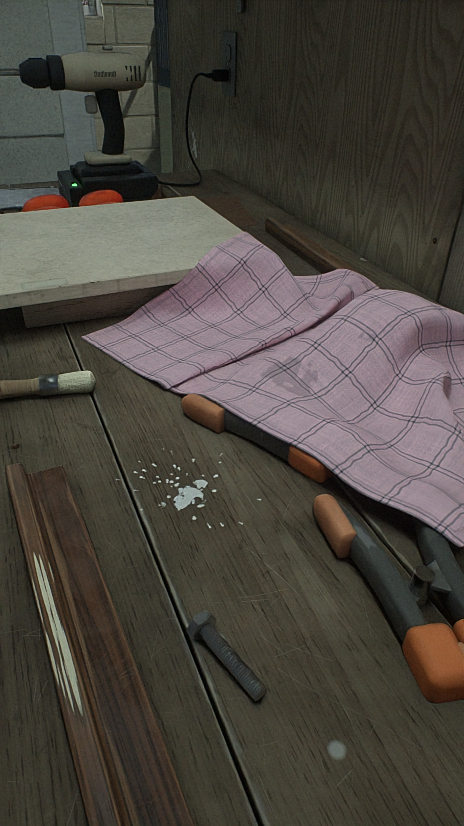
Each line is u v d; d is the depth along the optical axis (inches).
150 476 18.60
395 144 31.08
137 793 10.75
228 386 22.13
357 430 19.14
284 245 37.12
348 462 17.81
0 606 14.45
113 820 9.95
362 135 33.51
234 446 19.95
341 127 35.23
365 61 31.95
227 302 28.12
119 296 27.54
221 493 18.01
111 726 11.74
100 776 10.51
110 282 25.65
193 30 53.04
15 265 26.66
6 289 24.40
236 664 12.85
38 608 13.50
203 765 11.50
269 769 11.49
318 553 16.09
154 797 10.70
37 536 15.23
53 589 13.86
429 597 15.14
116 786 10.82
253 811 11.31
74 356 24.87
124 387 22.92
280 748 11.82
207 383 23.05
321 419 19.45
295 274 33.08
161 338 26.24
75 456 19.31
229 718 12.30
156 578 15.24
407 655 13.07
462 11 25.35
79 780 10.53
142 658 13.36
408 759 11.69
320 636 13.95
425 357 22.57
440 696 12.19
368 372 21.95
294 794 11.13
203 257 27.05
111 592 14.85
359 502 17.77
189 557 15.89
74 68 39.19
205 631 13.45
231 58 46.63
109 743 11.47
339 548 15.51
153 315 27.79
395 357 22.08
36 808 10.83
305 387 21.77
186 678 12.99
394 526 16.96
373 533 16.76
